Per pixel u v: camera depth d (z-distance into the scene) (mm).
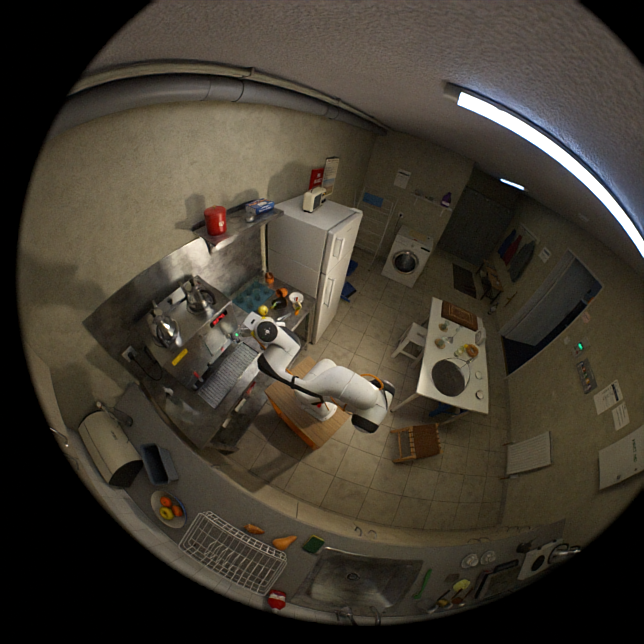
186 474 393
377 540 475
